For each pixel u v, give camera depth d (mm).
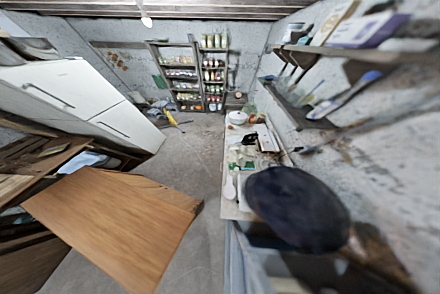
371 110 366
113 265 471
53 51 654
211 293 799
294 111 542
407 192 280
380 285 296
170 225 577
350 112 426
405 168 289
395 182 301
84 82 778
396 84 316
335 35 383
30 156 792
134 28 1454
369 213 342
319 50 383
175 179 1448
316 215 294
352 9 362
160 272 460
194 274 863
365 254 344
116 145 1372
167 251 506
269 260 363
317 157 546
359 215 367
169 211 624
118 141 1217
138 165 1597
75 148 858
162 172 1521
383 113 337
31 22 1178
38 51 613
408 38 302
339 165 442
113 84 2095
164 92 2467
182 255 938
